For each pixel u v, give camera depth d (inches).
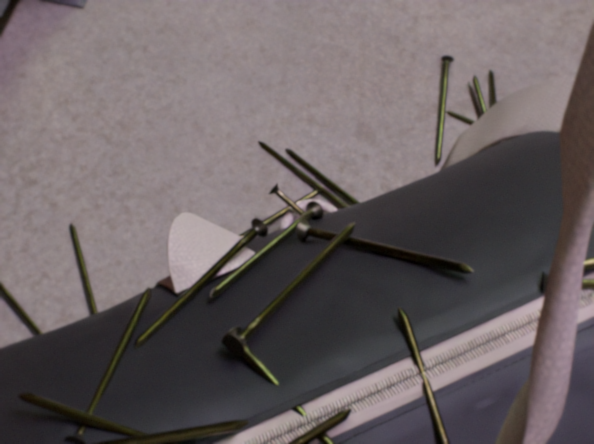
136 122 31.15
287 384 16.90
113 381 17.48
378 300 17.86
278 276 18.91
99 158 30.60
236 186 30.12
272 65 32.03
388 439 16.60
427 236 18.82
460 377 17.04
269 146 30.62
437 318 17.39
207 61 32.13
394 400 16.82
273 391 16.85
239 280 19.08
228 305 18.49
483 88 31.57
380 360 17.07
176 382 17.20
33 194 30.08
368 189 30.03
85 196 30.03
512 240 18.31
